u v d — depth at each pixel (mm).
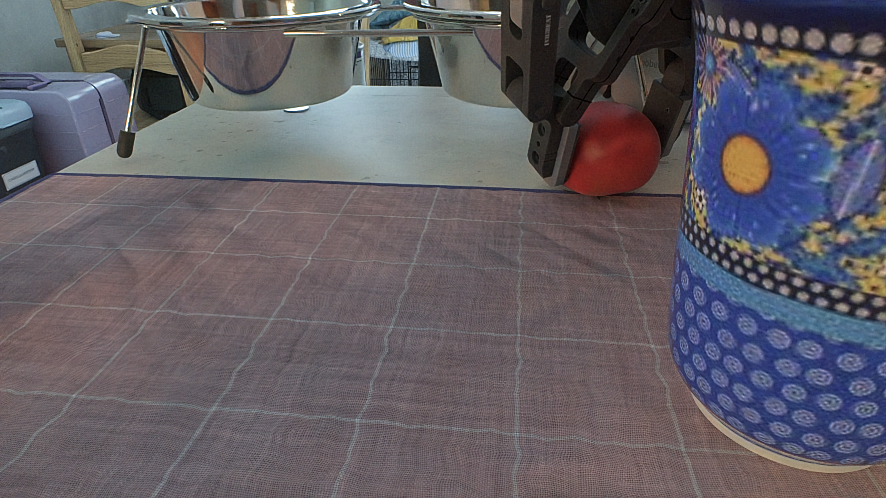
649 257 258
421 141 412
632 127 278
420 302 229
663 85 293
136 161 383
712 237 138
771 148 116
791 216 118
